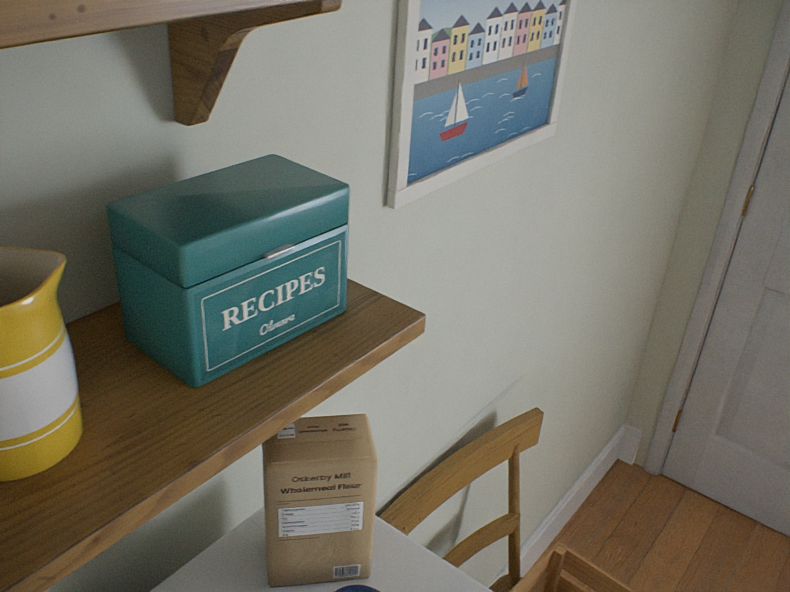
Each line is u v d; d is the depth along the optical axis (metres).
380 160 0.931
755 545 2.372
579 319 1.801
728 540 2.384
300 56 0.759
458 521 1.635
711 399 2.395
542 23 1.116
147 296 0.574
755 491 2.416
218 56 0.596
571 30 1.185
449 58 0.955
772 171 2.027
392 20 0.853
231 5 0.397
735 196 2.098
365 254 0.979
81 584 0.778
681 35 1.661
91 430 0.533
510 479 1.557
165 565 0.879
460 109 1.020
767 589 2.224
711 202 2.161
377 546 0.810
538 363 1.678
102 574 0.799
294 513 0.700
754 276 2.164
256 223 0.561
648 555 2.315
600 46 1.333
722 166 2.104
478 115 1.064
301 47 0.755
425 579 0.777
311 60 0.773
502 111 1.115
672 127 1.850
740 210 2.107
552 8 1.124
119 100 0.613
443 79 0.962
